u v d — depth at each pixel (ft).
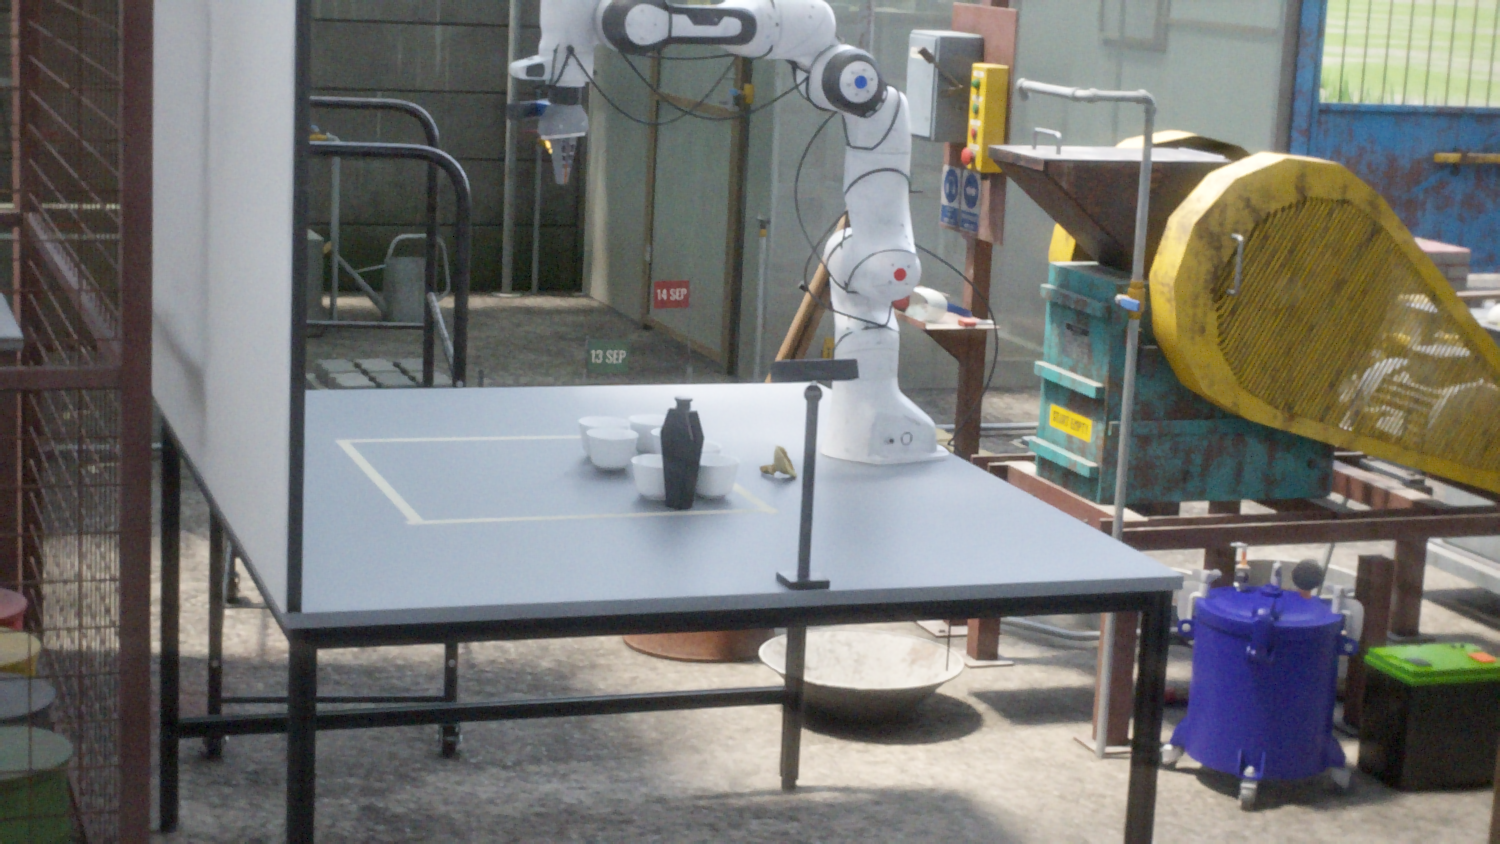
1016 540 12.758
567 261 39.123
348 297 37.494
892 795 17.194
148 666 13.047
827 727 18.577
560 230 38.990
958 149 20.912
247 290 11.615
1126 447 17.739
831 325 31.792
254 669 19.299
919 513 13.242
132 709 13.063
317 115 37.395
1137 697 12.398
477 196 38.453
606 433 14.028
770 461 14.334
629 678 19.531
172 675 15.691
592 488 13.451
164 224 14.655
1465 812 17.410
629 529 12.597
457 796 16.768
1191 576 22.380
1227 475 19.024
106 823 14.407
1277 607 17.290
